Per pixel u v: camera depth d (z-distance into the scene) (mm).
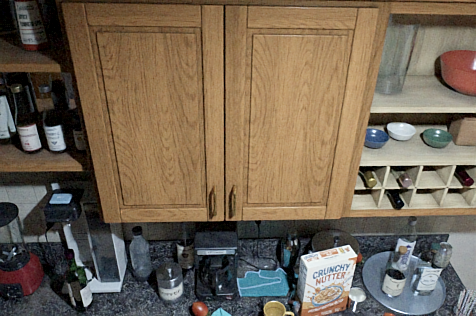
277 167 1382
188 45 1150
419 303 1811
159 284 1727
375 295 1838
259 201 1453
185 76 1196
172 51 1156
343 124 1310
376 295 1839
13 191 1744
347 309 1777
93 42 1135
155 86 1206
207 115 1263
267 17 1122
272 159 1364
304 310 1684
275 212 1481
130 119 1256
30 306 1735
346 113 1290
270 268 1942
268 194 1439
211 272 1734
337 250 1633
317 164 1386
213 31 1132
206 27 1125
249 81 1223
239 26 1130
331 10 1123
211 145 1320
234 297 1788
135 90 1209
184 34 1134
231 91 1227
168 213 1452
